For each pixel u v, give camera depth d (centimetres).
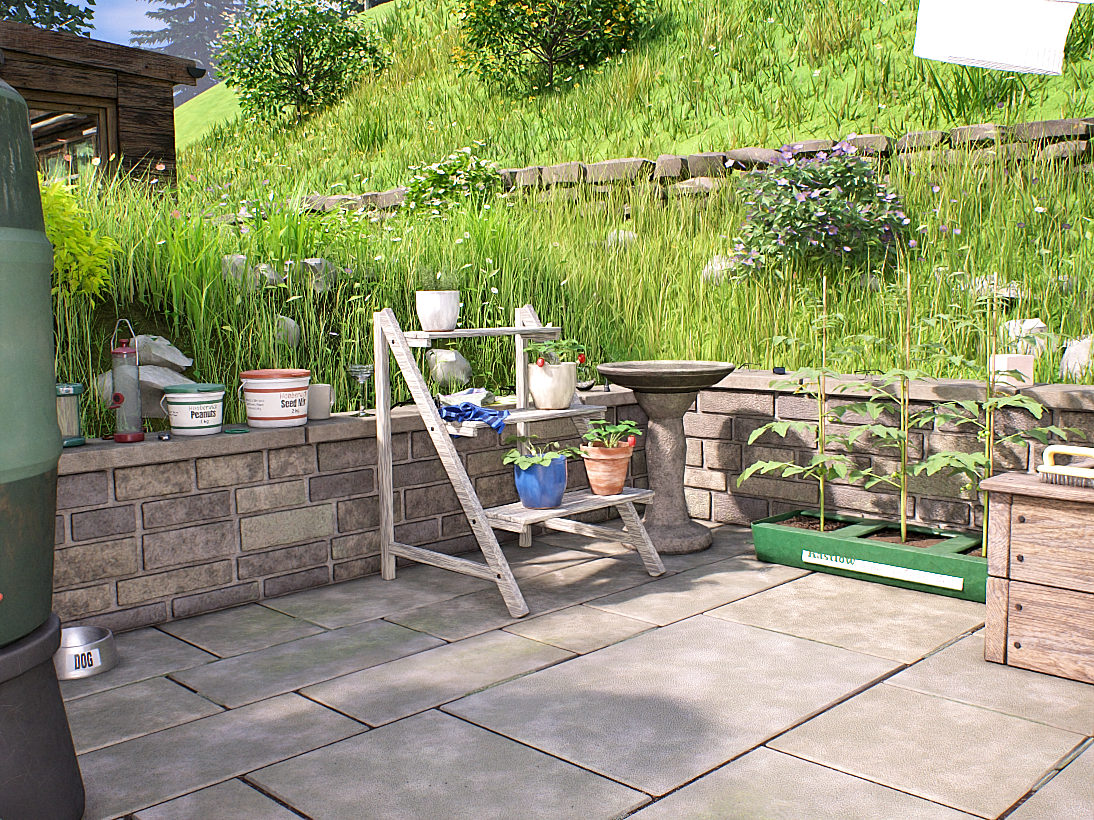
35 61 588.8
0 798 159.3
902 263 417.0
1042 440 292.7
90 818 178.4
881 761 195.9
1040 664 238.3
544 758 199.8
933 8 94.0
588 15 939.8
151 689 237.8
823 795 183.2
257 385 308.0
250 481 301.1
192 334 335.7
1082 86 509.8
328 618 288.8
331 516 320.9
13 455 158.3
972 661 247.6
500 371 425.6
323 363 367.5
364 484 328.5
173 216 346.7
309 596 310.4
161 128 641.6
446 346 417.1
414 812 179.5
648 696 229.8
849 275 460.2
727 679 239.1
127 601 278.1
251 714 222.8
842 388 357.2
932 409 338.0
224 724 217.7
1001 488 238.3
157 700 231.2
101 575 273.0
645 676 241.9
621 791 186.0
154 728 216.0
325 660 255.5
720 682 237.4
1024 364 327.7
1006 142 462.7
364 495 330.0
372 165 897.6
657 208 563.3
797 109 589.9
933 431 339.4
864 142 501.1
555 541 375.2
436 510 348.8
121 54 620.0
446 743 207.2
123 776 194.2
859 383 352.6
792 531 332.4
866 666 245.8
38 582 168.0
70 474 266.6
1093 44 535.9
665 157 571.2
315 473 317.2
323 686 238.3
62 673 244.1
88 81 609.7
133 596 279.2
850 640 264.3
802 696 228.3
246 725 217.1
